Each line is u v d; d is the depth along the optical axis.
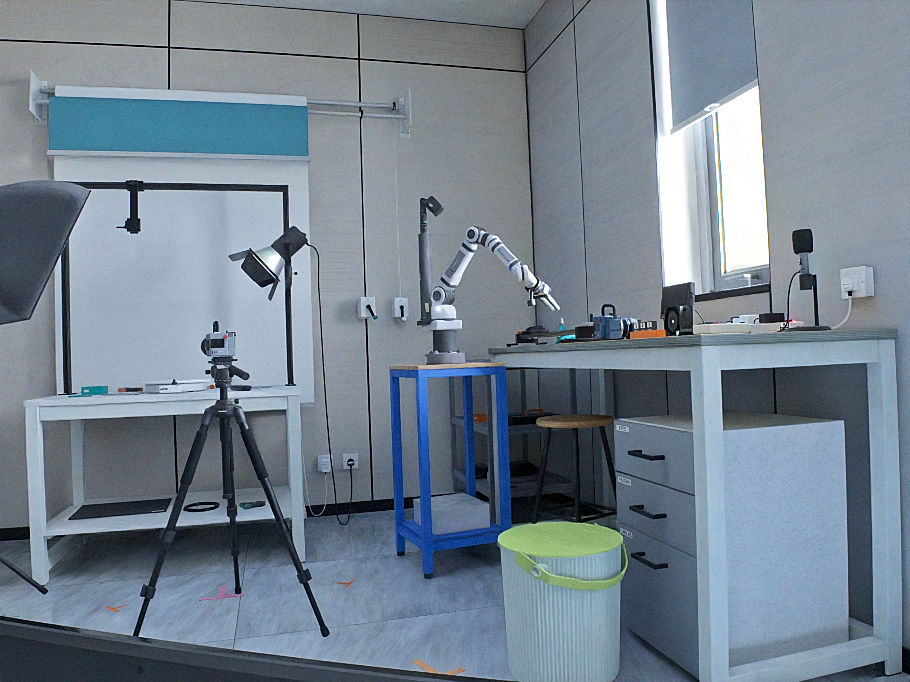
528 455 4.096
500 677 1.791
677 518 1.744
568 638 1.682
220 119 3.526
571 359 2.242
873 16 1.727
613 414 3.168
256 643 2.056
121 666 0.622
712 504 1.532
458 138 4.042
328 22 3.858
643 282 2.925
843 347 1.654
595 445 3.414
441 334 2.845
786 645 1.700
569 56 3.564
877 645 1.654
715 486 1.535
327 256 3.818
